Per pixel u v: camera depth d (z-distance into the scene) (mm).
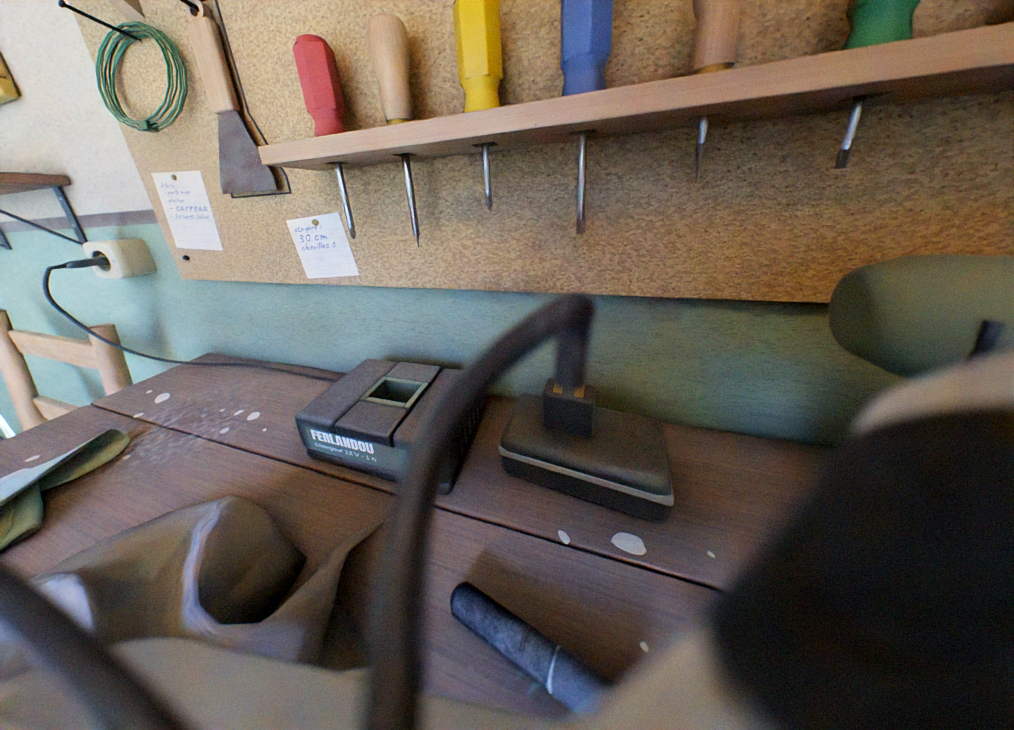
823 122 179
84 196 467
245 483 243
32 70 410
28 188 474
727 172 201
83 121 411
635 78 200
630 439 217
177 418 329
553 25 204
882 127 172
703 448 250
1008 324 92
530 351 51
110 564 166
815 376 236
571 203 237
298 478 245
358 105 266
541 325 50
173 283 467
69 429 322
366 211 298
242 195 343
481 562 180
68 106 411
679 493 214
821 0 164
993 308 94
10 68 423
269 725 59
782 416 253
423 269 299
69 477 256
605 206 230
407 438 215
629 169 218
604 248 240
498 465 246
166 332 520
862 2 139
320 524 208
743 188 201
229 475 252
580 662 130
